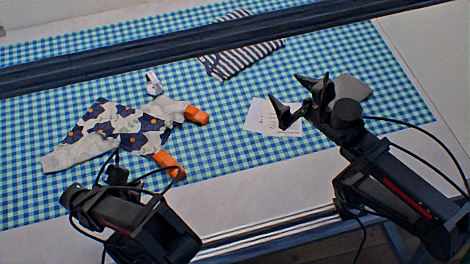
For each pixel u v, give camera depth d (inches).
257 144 58.57
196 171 56.62
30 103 63.13
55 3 69.96
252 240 50.79
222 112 61.49
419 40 61.06
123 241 43.53
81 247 51.65
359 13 29.13
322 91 41.51
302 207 53.68
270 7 72.59
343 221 51.58
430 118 60.12
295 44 68.04
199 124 60.07
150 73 61.60
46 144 59.35
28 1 68.60
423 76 62.10
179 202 54.42
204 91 63.55
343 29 69.52
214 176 56.17
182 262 36.71
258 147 58.32
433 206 40.89
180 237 37.22
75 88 64.41
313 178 55.74
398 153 57.38
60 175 56.77
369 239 87.81
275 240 51.21
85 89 64.27
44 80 26.61
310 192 54.72
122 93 63.71
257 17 28.06
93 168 57.21
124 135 58.97
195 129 60.08
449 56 55.88
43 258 51.05
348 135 43.74
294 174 56.11
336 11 28.21
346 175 48.54
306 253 86.61
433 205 40.94
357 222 52.48
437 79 59.26
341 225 52.33
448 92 57.70
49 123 61.19
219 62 66.01
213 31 27.81
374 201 45.45
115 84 64.64
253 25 27.69
